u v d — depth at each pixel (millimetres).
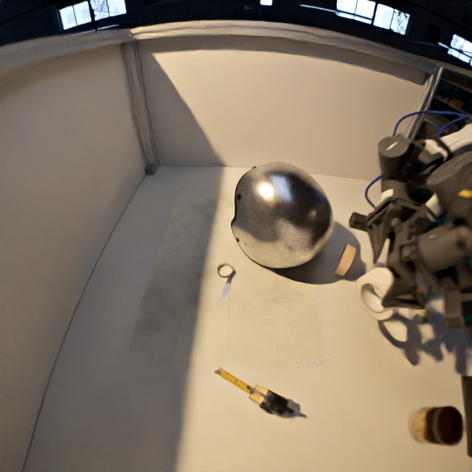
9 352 257
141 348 428
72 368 372
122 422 314
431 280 224
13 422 221
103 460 255
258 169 494
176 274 567
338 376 394
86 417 306
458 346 401
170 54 592
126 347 425
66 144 412
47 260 383
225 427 329
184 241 645
